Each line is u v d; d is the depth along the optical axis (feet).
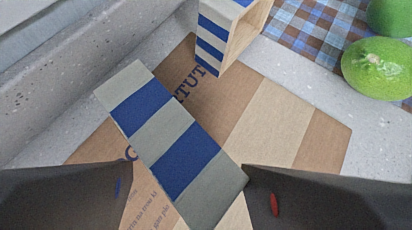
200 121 0.624
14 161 0.578
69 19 0.576
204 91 0.680
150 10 0.758
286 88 0.698
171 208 0.505
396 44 0.570
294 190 0.187
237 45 0.754
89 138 0.599
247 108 0.646
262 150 0.577
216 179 0.314
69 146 0.599
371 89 0.579
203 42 0.638
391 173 0.555
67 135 0.617
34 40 0.525
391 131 0.616
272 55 0.775
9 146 0.548
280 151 0.576
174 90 0.683
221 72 0.691
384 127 0.623
